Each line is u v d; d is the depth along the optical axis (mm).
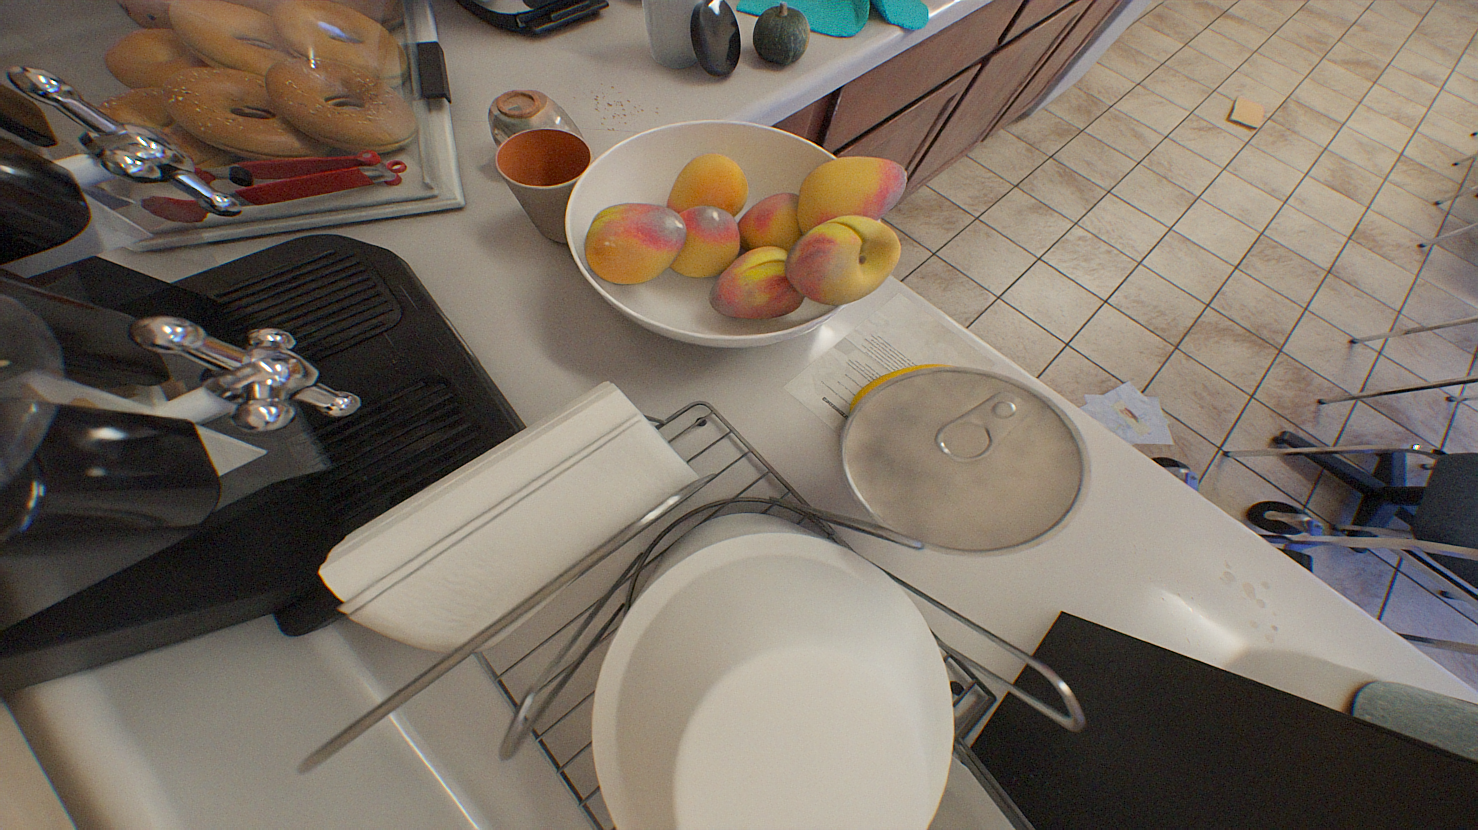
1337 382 1492
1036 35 1017
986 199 1681
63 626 142
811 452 324
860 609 151
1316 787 155
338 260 321
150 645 180
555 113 362
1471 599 837
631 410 189
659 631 151
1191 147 1913
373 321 306
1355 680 296
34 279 213
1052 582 303
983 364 365
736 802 110
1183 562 316
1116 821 186
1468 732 245
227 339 295
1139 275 1600
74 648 146
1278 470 1343
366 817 199
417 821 213
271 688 213
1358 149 2015
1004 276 1543
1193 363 1469
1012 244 1604
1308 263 1700
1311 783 156
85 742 159
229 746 184
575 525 184
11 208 151
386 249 333
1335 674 296
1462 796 133
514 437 196
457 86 437
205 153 328
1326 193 1873
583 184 296
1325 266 1702
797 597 147
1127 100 2005
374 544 160
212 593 184
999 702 273
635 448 189
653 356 342
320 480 264
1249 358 1498
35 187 157
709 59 440
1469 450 1432
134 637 165
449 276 354
